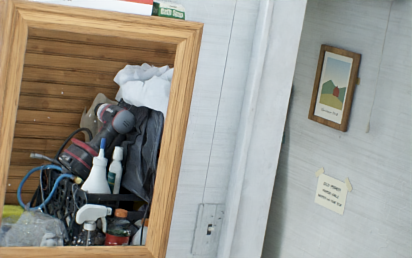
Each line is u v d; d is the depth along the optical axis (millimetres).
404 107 3162
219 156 2309
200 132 2269
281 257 3629
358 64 3338
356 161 3330
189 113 2244
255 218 2372
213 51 2241
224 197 2340
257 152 2334
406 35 3171
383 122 3235
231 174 2327
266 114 2324
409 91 3148
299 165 3573
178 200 2279
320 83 3489
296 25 2312
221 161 2314
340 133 3403
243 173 2314
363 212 3290
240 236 2361
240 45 2273
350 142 3359
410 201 3119
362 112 3319
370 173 3272
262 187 2363
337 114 3407
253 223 2372
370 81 3295
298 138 3585
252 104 2285
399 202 3158
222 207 2337
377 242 3229
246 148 2303
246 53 2285
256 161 2338
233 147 2322
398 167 3169
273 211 3682
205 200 2315
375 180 3252
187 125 2248
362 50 3335
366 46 3320
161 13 2072
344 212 3365
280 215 3647
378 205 3234
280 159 3664
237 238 2358
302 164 3559
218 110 2281
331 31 3469
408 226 3120
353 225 3326
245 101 2297
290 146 3620
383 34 3257
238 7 2249
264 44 2266
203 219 2318
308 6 3578
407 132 3145
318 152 3491
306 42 3577
